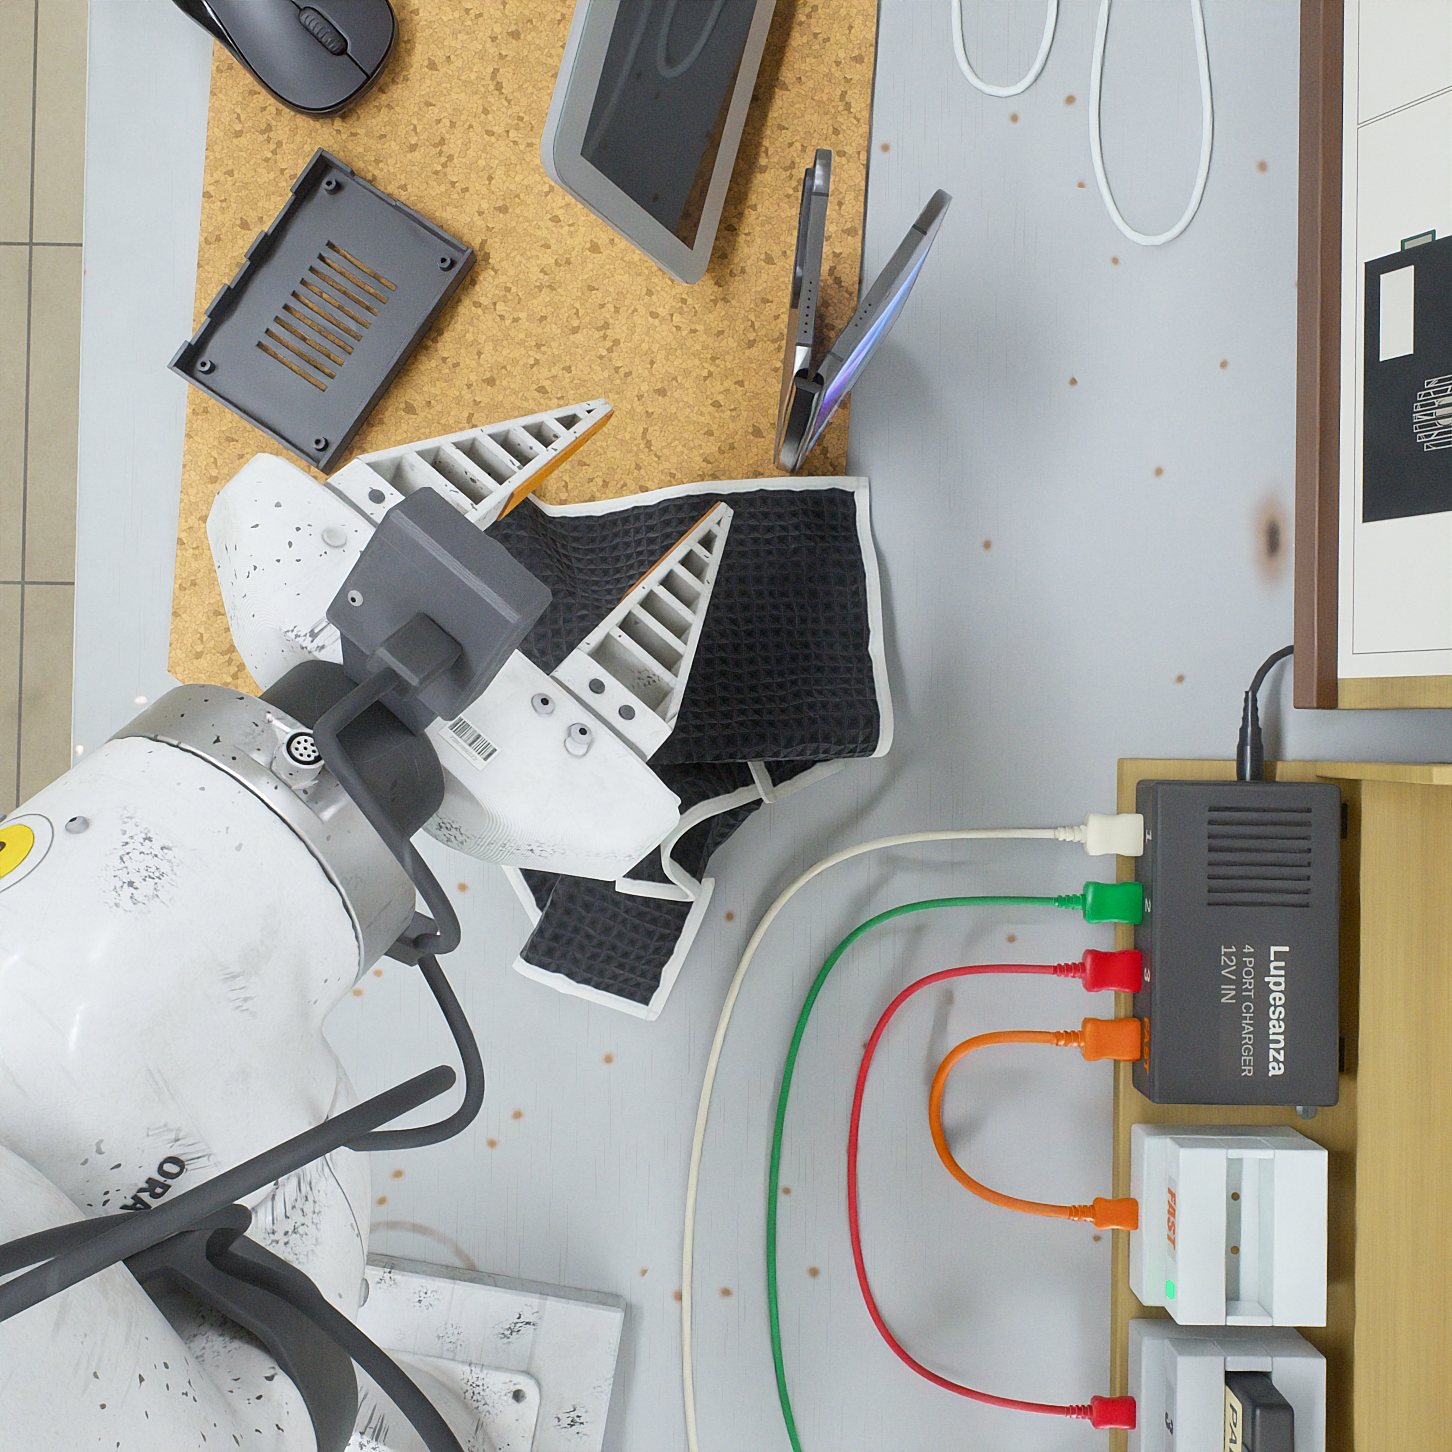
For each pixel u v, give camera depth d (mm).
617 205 575
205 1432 277
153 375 659
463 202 657
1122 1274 641
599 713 429
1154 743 657
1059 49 662
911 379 659
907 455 659
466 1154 654
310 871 345
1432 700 595
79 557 658
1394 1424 640
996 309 660
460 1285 636
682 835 628
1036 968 632
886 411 659
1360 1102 642
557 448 472
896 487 659
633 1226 653
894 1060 655
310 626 396
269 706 358
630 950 646
